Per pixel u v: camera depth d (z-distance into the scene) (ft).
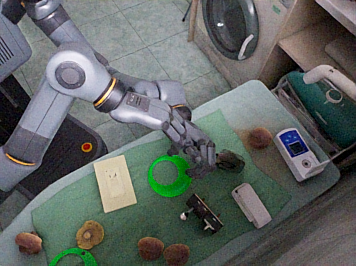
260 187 2.242
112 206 1.981
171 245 1.873
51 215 2.047
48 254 1.933
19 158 1.807
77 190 2.135
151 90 2.120
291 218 3.813
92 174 2.196
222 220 2.111
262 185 2.250
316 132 4.779
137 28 6.707
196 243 2.028
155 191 2.162
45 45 6.305
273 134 2.464
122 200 2.003
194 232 2.060
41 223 2.015
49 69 1.370
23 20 6.587
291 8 3.679
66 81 1.393
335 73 2.332
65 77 1.383
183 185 2.176
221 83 6.157
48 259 1.920
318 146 2.447
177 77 6.152
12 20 2.251
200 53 6.494
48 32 2.562
